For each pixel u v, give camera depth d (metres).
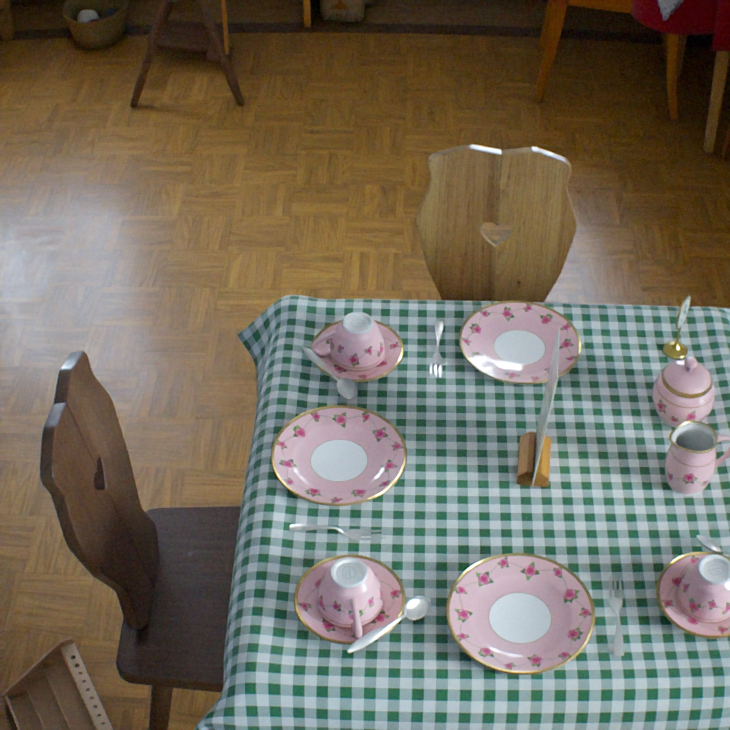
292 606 1.636
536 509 1.760
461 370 1.970
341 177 3.680
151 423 2.943
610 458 1.830
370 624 1.600
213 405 2.987
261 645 1.580
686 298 1.927
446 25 4.397
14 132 3.907
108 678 2.416
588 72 4.156
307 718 1.544
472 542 1.718
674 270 3.361
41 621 2.515
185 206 3.581
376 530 1.730
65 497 1.701
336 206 3.573
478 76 4.123
